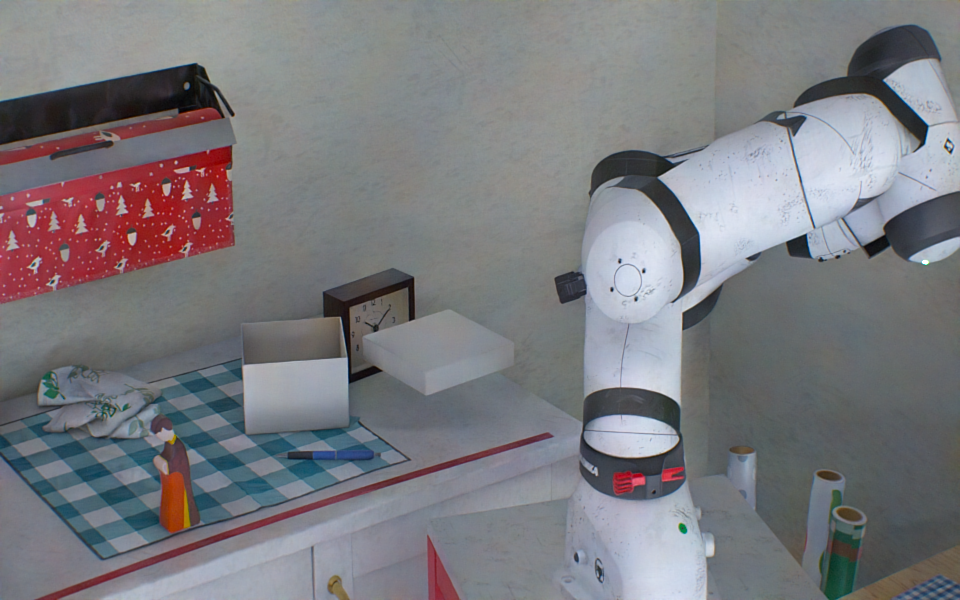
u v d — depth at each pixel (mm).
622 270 2038
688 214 2069
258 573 2374
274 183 2946
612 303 2056
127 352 2862
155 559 2320
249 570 2365
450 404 2708
